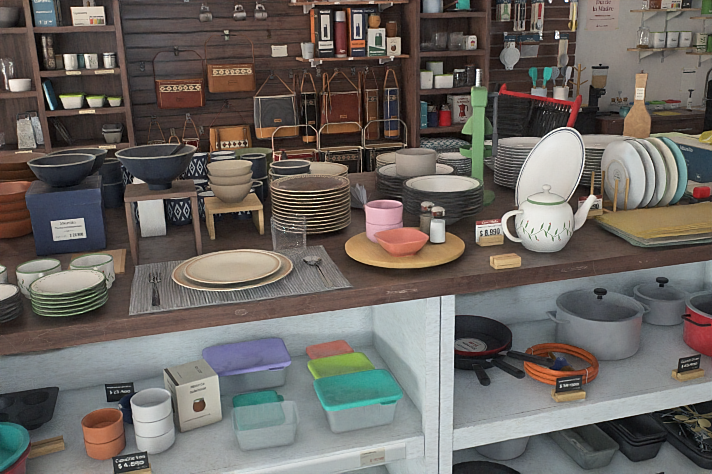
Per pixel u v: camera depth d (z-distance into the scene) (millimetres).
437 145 5328
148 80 4941
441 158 2513
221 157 2182
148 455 1605
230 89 4933
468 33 5490
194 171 2184
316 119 5193
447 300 1569
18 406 1769
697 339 2015
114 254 1707
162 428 1594
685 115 5742
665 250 1650
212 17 4957
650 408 1830
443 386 1630
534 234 1631
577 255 1631
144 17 4824
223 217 2005
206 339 1975
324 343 2017
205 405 1706
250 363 1861
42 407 1761
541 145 1929
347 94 5186
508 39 5482
